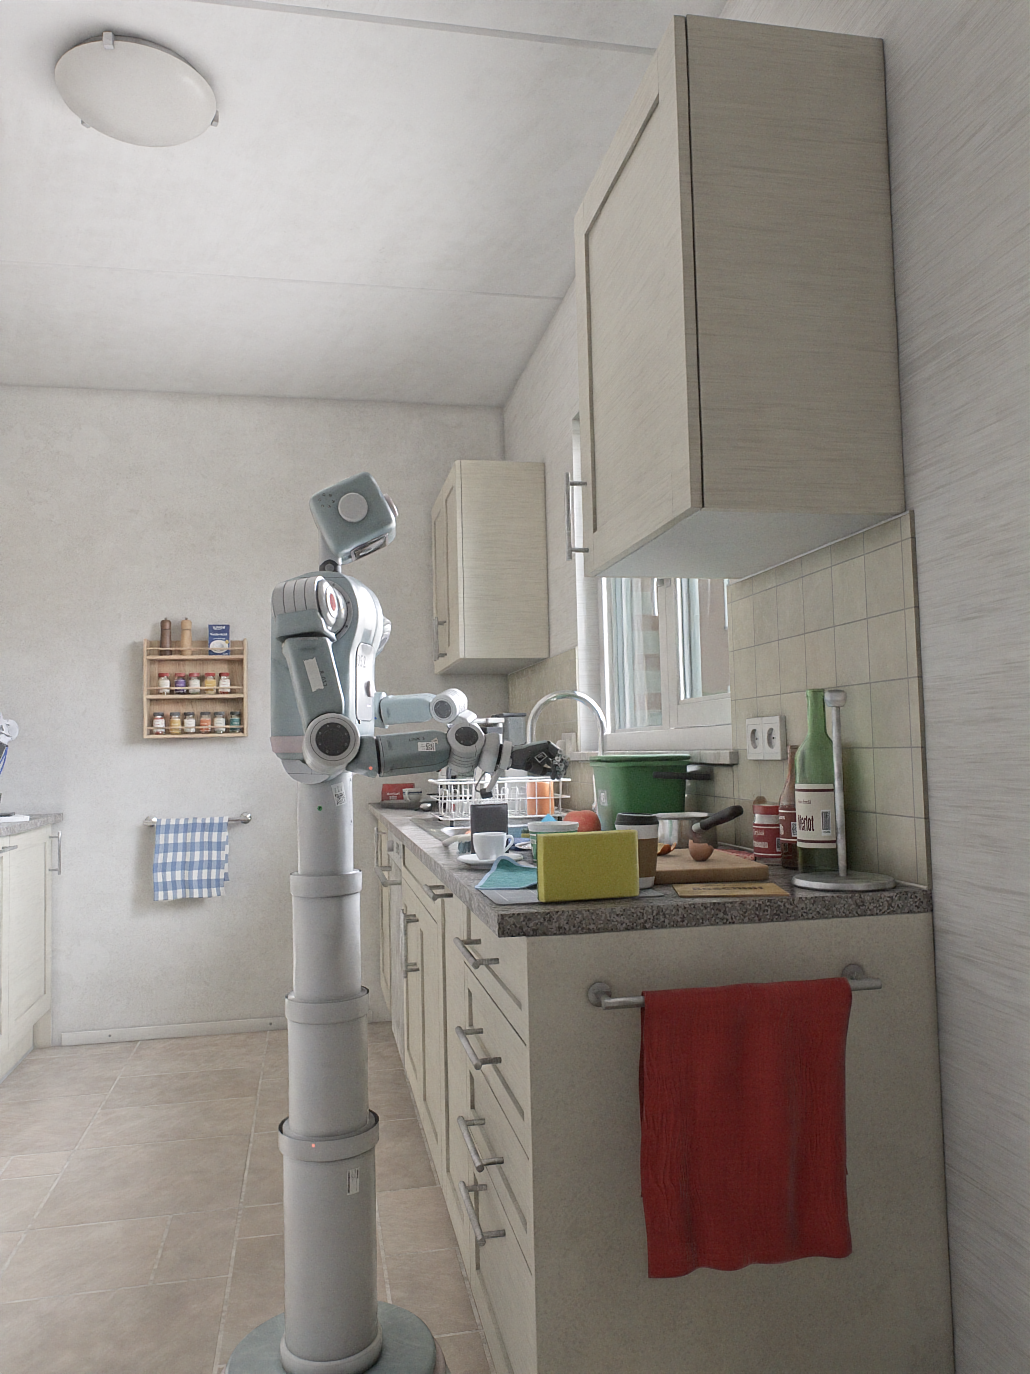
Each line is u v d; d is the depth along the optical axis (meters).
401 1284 2.107
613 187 1.747
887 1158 1.363
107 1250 2.283
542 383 3.694
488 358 3.883
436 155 2.552
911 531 1.431
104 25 2.072
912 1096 1.376
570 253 3.074
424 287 3.276
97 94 2.162
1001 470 1.253
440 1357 1.642
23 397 4.054
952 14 1.337
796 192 1.451
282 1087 3.373
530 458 3.908
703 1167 1.246
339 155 2.542
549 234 2.957
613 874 1.378
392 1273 2.152
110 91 2.152
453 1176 2.079
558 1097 1.282
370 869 4.201
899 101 1.459
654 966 1.317
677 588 2.576
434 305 3.410
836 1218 1.271
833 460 1.435
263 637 4.177
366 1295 1.584
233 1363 1.595
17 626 3.994
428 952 2.485
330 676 1.485
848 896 1.377
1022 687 1.221
